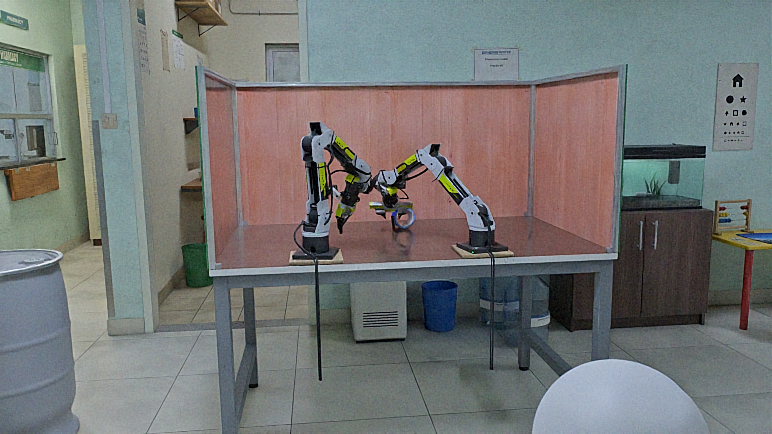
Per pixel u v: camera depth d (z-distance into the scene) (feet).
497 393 9.602
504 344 11.671
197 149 19.715
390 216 9.955
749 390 9.587
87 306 14.456
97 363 11.019
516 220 9.790
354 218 9.889
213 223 7.214
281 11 22.382
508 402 9.293
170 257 15.707
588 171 8.076
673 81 13.019
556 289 12.937
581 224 8.338
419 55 12.347
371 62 12.262
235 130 9.411
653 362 10.725
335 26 12.081
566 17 12.562
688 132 13.228
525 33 12.518
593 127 7.893
